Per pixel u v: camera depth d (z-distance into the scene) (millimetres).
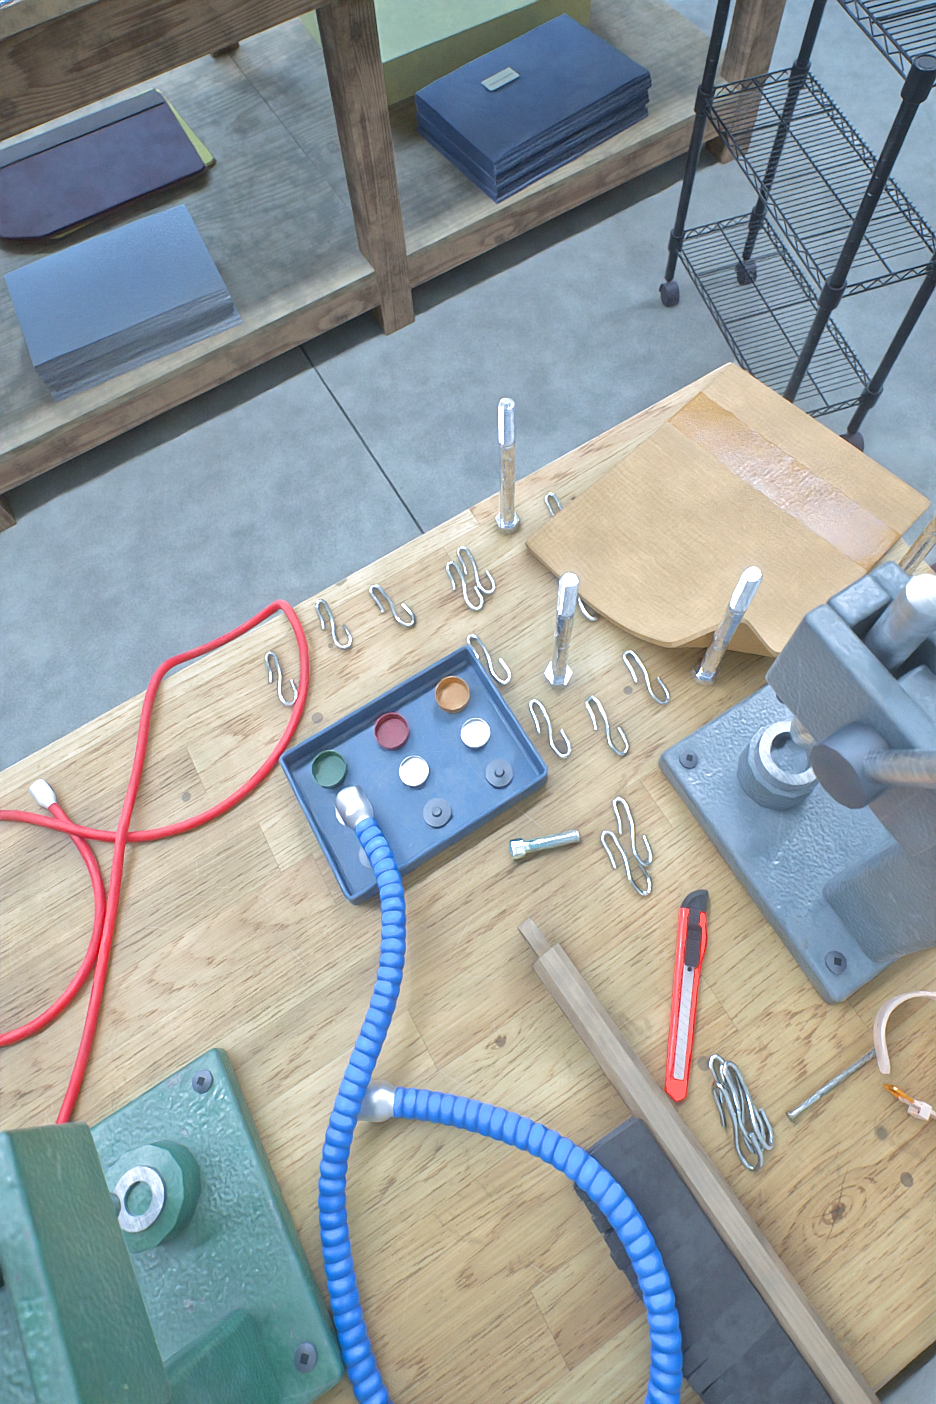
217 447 1906
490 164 1860
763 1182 476
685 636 596
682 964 521
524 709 607
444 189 1956
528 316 2016
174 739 615
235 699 625
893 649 370
